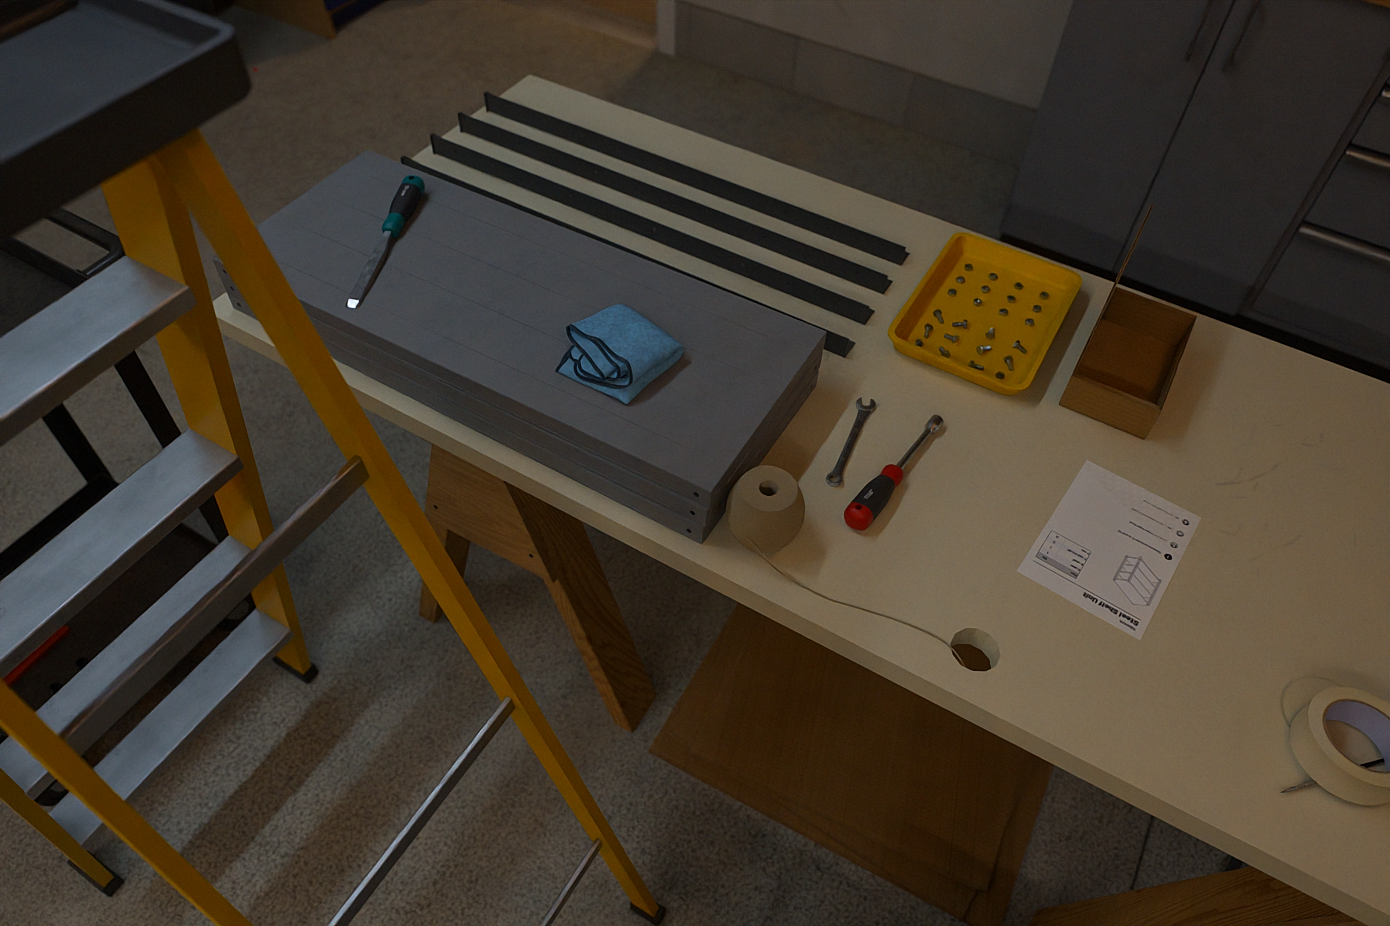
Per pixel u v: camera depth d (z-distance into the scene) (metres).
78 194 0.532
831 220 1.466
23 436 2.199
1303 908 1.085
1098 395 1.237
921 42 2.888
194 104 0.571
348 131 3.017
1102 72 2.219
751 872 1.641
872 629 1.059
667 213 1.520
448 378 1.180
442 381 1.193
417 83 3.207
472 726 1.792
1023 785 1.733
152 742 1.453
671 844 1.667
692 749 1.752
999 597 1.090
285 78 3.208
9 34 0.608
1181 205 2.329
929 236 1.503
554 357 1.183
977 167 2.990
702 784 1.735
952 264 1.454
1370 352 2.350
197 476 1.045
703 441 1.104
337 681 1.840
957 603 1.083
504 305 1.240
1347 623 1.080
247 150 2.938
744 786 1.727
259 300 0.694
